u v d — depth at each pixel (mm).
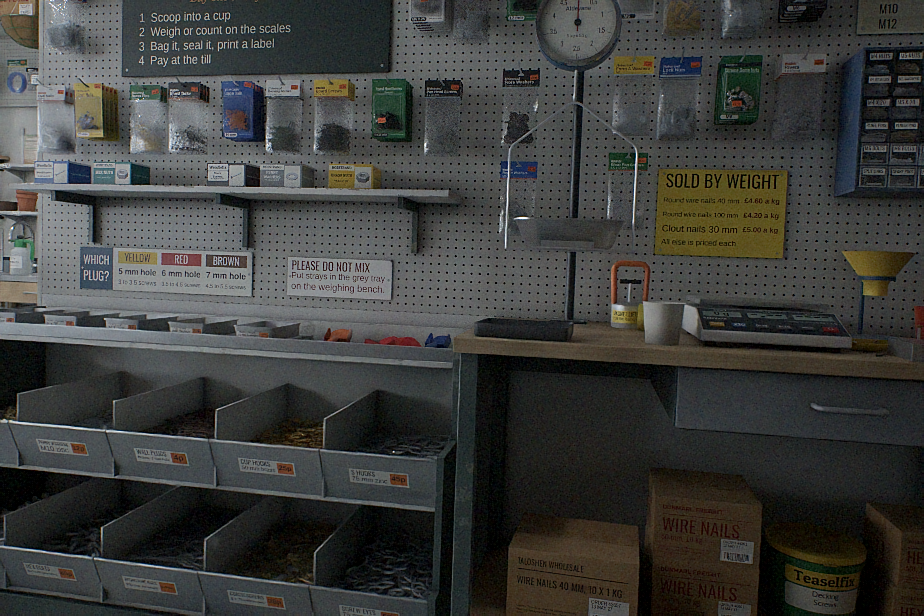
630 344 1406
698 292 1923
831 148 1844
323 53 2087
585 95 1957
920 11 1785
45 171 2125
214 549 1753
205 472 1755
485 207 2024
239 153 2162
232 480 1749
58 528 2004
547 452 2021
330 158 2107
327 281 2120
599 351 1370
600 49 1576
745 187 1884
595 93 1952
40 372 2288
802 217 1864
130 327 1928
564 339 1403
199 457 1738
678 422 1369
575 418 2002
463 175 2032
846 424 1311
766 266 1887
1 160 4884
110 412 2163
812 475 1888
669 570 1627
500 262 2023
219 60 2151
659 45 1914
